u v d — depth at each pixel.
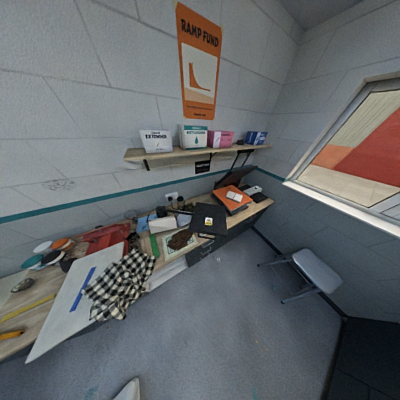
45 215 0.624
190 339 0.866
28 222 0.604
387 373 0.590
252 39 0.605
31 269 0.575
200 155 0.931
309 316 1.005
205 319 0.958
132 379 0.722
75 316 0.425
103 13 0.354
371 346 0.712
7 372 0.720
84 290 0.474
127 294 0.519
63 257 0.634
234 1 0.483
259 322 0.959
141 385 0.707
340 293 0.968
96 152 0.565
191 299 1.062
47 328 0.398
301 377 0.756
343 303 0.970
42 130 0.436
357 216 0.751
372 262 0.750
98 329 0.884
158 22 0.418
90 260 0.593
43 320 0.456
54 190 0.574
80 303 0.456
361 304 0.863
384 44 0.521
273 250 1.526
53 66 0.367
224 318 0.969
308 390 0.720
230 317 0.975
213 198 1.262
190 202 1.178
